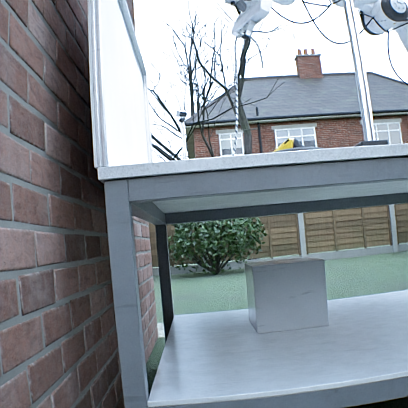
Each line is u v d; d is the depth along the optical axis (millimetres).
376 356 1241
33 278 920
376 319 1759
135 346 1073
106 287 1646
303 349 1437
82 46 1548
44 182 1054
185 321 2207
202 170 1089
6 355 743
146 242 3063
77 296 1257
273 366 1280
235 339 1700
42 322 952
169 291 2396
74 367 1144
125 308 1079
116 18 1595
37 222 984
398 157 1100
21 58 942
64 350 1072
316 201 2423
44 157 1071
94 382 1319
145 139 2404
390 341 1384
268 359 1364
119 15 1683
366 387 1064
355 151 1091
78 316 1233
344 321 1807
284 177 1097
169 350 1607
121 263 1085
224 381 1183
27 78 979
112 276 1084
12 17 883
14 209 857
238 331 1848
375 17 1807
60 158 1198
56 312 1048
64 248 1168
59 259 1115
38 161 1021
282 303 1772
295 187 1097
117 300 1080
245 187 1096
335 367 1193
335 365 1212
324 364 1237
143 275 2748
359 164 1099
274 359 1356
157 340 3158
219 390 1110
